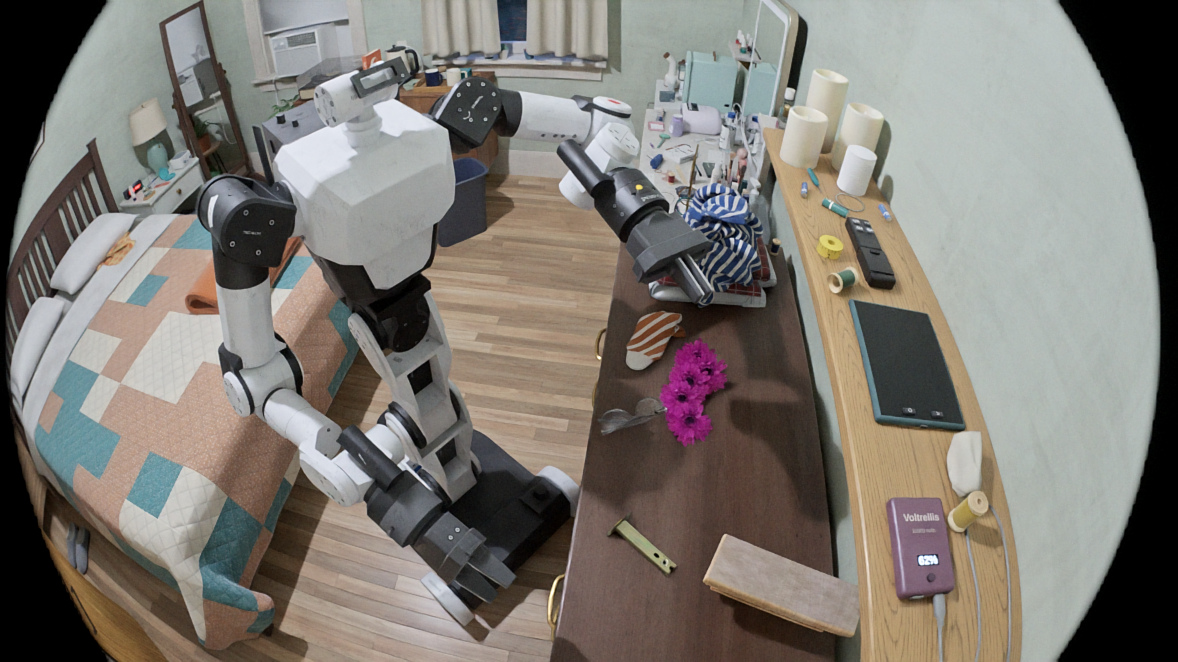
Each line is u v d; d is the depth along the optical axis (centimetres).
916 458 45.9
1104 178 26.7
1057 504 32.1
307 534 163.7
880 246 68.6
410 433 121.7
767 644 70.6
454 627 145.8
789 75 151.0
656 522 87.1
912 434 48.0
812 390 114.8
